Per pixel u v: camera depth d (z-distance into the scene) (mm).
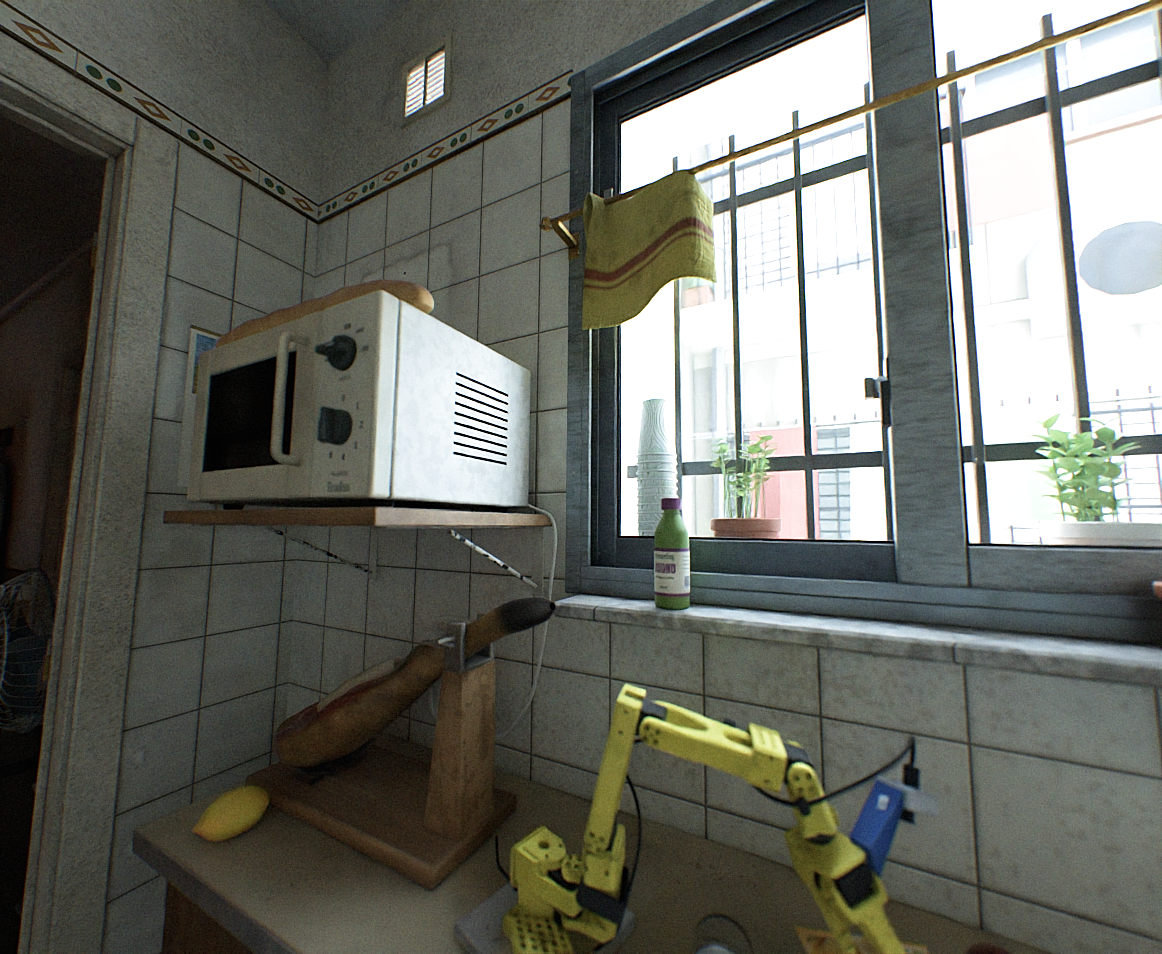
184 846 595
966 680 508
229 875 546
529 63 897
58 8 793
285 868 558
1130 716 447
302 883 535
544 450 802
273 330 614
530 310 844
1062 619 467
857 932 476
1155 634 436
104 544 812
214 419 698
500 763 791
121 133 851
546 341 820
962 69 494
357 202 1121
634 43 771
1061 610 468
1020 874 474
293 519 529
